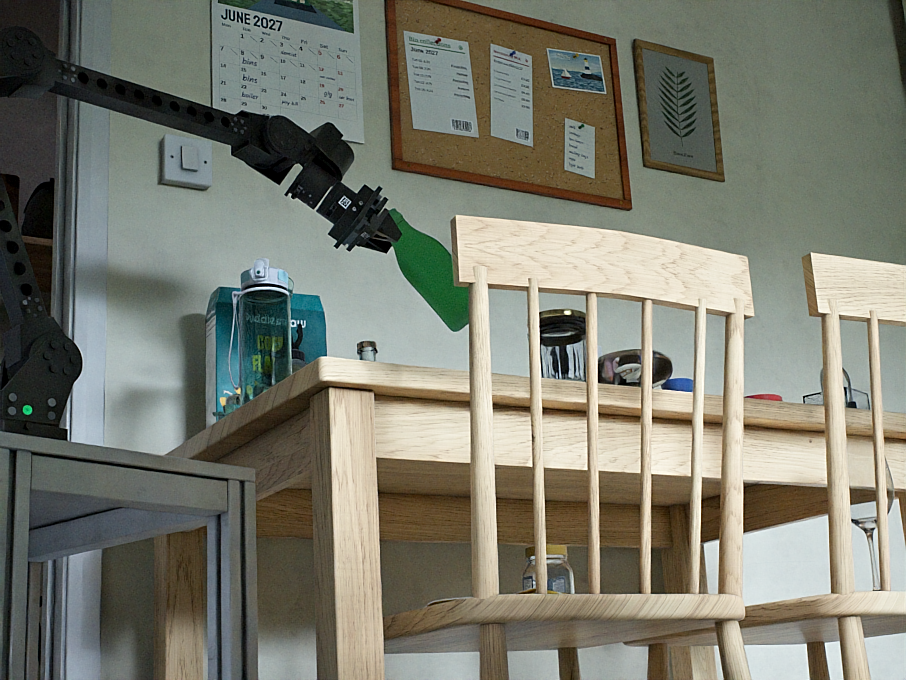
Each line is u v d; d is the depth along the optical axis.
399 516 2.351
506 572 2.511
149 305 2.307
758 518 2.461
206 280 2.372
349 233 2.016
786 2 3.349
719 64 3.169
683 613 1.604
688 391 2.072
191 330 2.332
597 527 1.581
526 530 2.472
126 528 1.656
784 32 3.315
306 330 2.295
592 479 1.587
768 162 3.161
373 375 1.658
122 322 2.275
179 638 2.084
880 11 3.526
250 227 2.443
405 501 2.365
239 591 1.521
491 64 2.814
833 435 1.732
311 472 1.741
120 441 2.218
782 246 3.108
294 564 2.309
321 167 2.037
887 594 1.717
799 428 2.033
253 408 1.799
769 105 3.216
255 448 1.887
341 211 2.008
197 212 2.399
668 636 1.917
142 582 2.173
